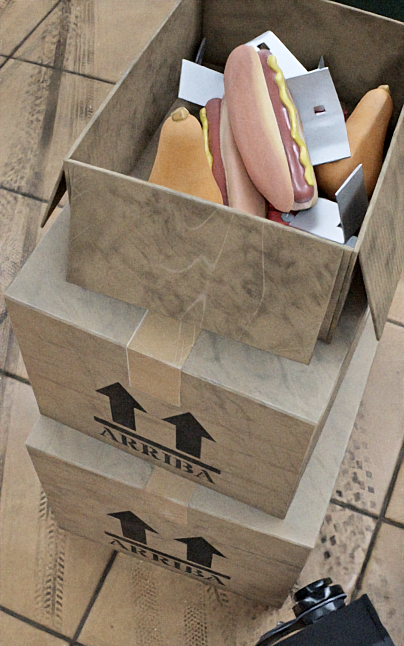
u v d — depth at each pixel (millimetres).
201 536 958
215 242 631
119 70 1652
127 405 800
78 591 1126
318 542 1177
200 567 1075
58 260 741
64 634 1094
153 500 907
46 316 716
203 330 710
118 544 1123
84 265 687
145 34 1717
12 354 1309
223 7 802
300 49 815
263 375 691
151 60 727
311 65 828
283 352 674
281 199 697
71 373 794
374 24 753
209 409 730
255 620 1117
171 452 851
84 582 1133
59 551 1153
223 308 667
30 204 1462
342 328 717
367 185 732
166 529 983
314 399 682
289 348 669
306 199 700
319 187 748
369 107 734
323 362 700
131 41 1703
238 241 624
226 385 685
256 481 820
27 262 738
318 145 737
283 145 698
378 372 1320
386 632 798
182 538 992
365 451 1251
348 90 838
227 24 820
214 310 671
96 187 635
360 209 684
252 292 648
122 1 1778
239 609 1124
